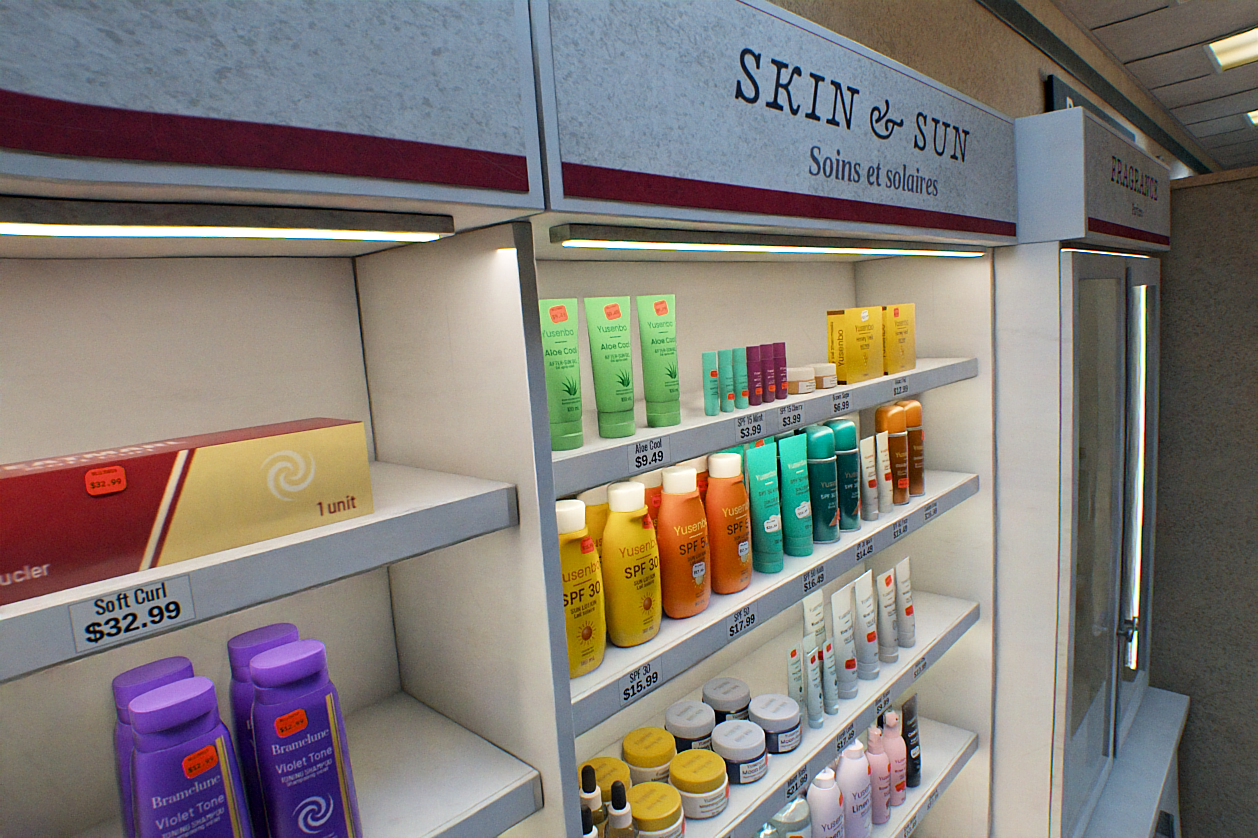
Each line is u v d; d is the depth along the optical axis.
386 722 0.676
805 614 1.034
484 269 0.550
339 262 0.675
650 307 0.715
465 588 0.630
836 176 0.762
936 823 1.416
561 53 0.493
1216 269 1.750
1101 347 1.500
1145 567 1.822
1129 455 1.524
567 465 0.593
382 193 0.406
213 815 0.430
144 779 0.408
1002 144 1.129
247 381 0.622
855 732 0.976
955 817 1.387
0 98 0.288
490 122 0.454
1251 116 4.333
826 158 0.746
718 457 0.808
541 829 0.600
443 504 0.512
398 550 0.489
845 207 0.778
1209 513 1.825
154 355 0.570
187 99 0.333
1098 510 1.544
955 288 1.262
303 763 0.470
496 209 0.467
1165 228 1.707
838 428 0.991
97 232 0.347
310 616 0.667
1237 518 1.788
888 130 0.844
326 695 0.482
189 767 0.420
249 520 0.442
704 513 0.769
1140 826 1.433
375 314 0.673
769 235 0.742
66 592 0.371
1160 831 1.606
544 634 0.560
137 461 0.398
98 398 0.543
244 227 0.389
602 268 0.914
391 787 0.576
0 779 0.514
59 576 0.373
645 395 0.728
